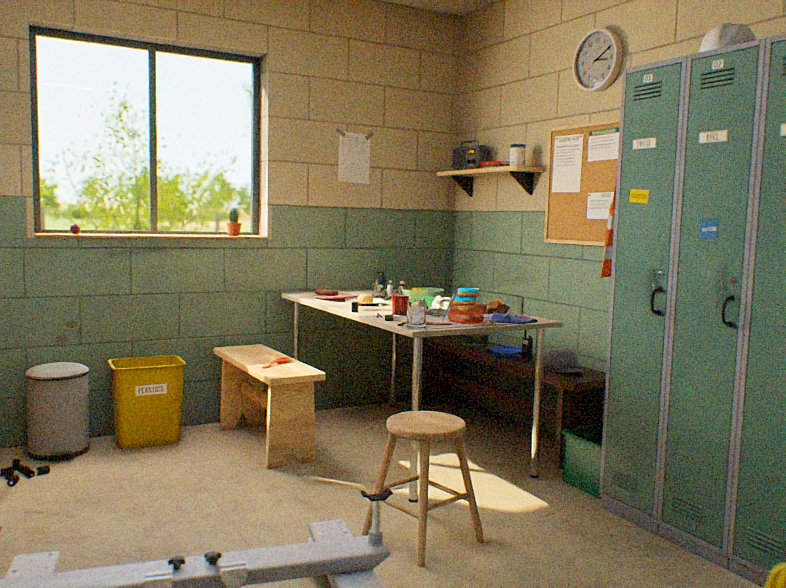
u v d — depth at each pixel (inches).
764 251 91.18
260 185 164.42
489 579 93.31
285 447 132.98
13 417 140.00
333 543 85.27
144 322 150.33
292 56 160.30
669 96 103.28
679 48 123.94
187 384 156.09
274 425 131.38
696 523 101.23
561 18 149.23
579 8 144.61
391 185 175.88
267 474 129.03
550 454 144.10
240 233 164.25
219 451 140.87
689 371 101.55
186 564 79.28
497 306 133.94
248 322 161.46
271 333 164.42
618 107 136.32
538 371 128.64
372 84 170.64
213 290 156.82
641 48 131.15
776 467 90.56
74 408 134.73
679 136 101.96
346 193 170.16
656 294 106.26
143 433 141.63
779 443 90.12
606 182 138.55
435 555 99.58
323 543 85.20
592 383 132.49
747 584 93.76
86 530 104.67
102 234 146.60
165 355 151.58
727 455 96.61
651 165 106.43
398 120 175.03
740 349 94.49
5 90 133.84
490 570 95.71
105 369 147.46
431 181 181.40
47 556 84.29
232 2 152.64
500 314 126.01
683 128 101.34
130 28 143.32
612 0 136.93
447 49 179.82
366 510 114.27
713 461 98.54
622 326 112.20
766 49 90.23
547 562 98.37
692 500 101.71
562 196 149.37
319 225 167.57
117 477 125.79
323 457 138.88
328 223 168.64
